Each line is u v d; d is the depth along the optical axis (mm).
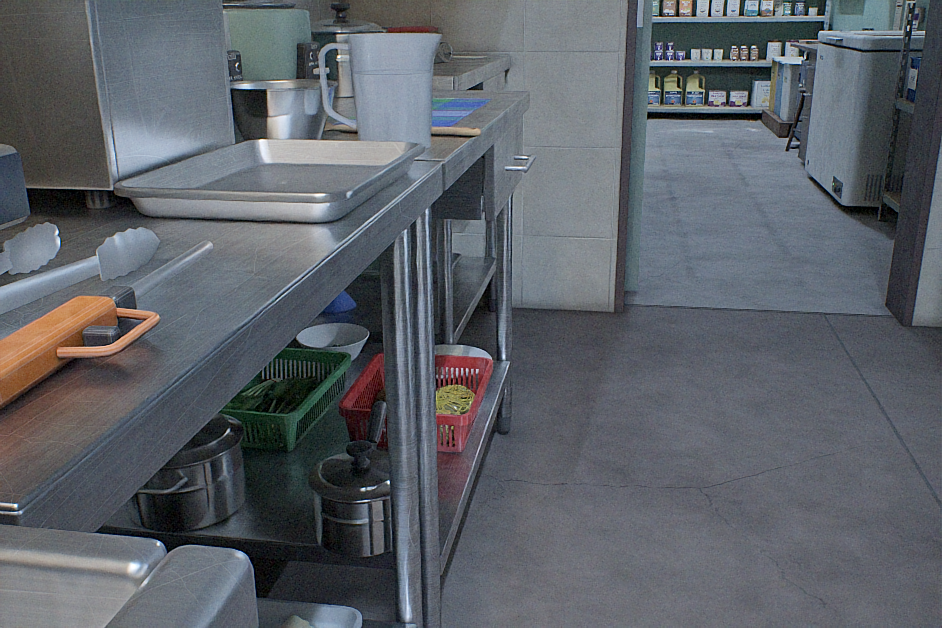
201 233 744
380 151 1034
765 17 7853
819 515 1846
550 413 2318
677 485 1966
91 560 279
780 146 6663
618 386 2480
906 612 1550
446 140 1254
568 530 1800
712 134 7311
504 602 1584
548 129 2919
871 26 6527
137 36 844
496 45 2861
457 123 1437
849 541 1756
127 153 836
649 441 2165
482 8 2832
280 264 652
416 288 1197
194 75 957
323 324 2166
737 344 2780
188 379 467
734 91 8152
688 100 8270
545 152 2945
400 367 1106
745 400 2386
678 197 4918
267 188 920
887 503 1888
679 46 8404
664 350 2736
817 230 4175
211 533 1438
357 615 1202
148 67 865
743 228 4224
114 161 816
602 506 1885
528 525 1819
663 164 5945
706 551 1727
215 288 597
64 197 892
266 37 1553
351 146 1040
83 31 773
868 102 4317
